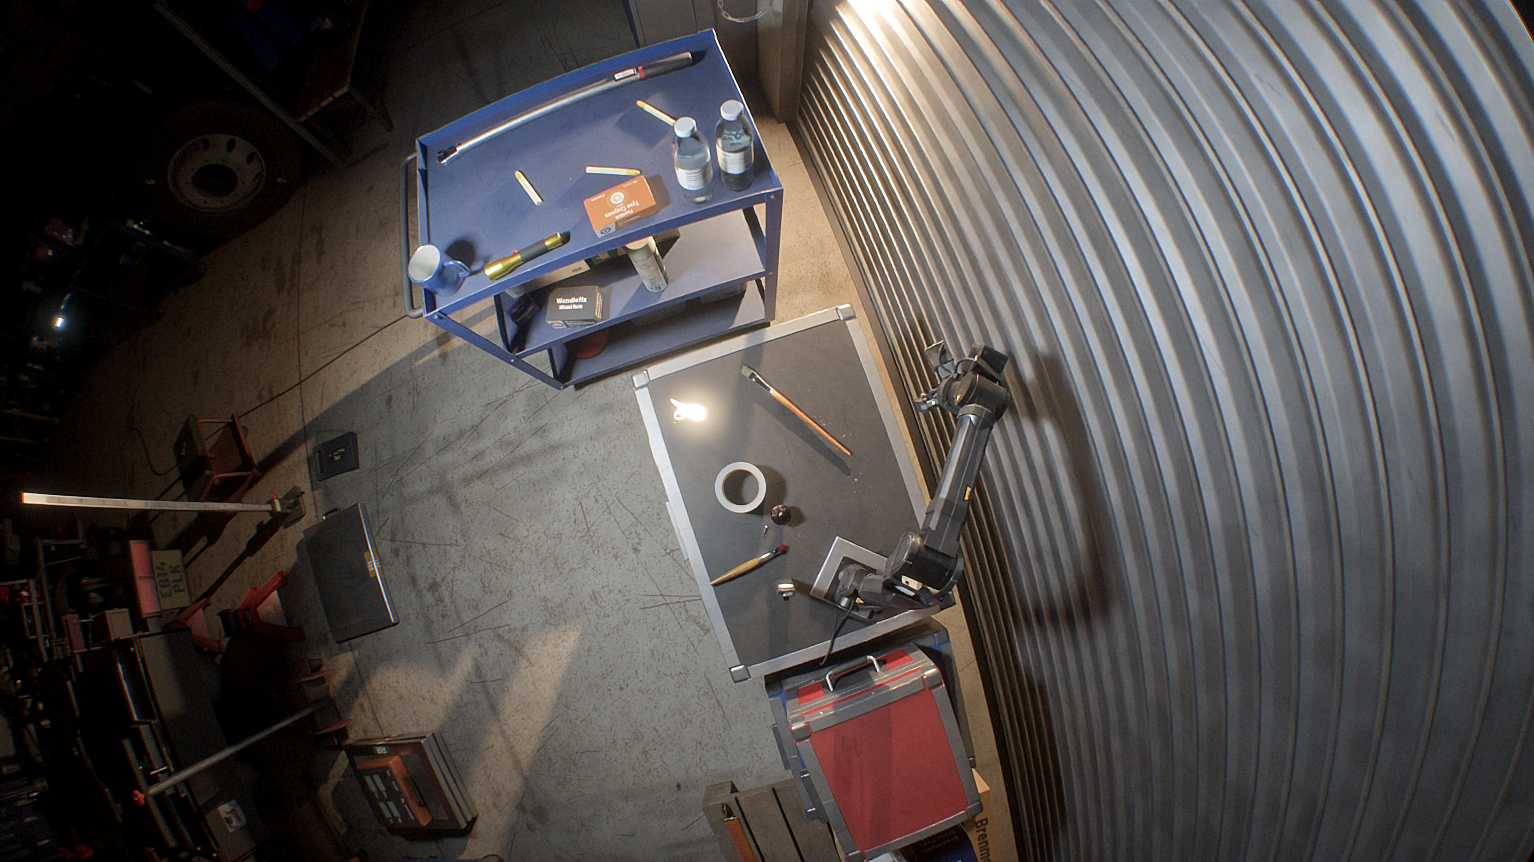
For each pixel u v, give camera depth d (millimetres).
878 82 1102
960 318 1206
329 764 1593
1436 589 187
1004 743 1621
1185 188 439
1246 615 503
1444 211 120
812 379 1126
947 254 1148
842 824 913
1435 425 186
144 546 913
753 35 1598
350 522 1657
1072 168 616
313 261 1824
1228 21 260
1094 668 968
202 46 728
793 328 1135
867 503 1100
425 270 872
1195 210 437
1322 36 165
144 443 1741
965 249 1058
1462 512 158
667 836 1594
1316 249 290
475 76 1913
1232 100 314
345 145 1816
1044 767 1324
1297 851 318
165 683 819
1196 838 574
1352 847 208
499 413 1747
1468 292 120
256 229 1856
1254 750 456
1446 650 158
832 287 1788
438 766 1501
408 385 1760
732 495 1102
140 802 381
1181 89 370
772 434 1114
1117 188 559
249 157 1622
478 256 919
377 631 1665
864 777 926
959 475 701
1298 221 303
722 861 1583
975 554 1556
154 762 644
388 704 1634
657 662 1665
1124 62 433
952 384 864
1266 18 212
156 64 1071
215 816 759
